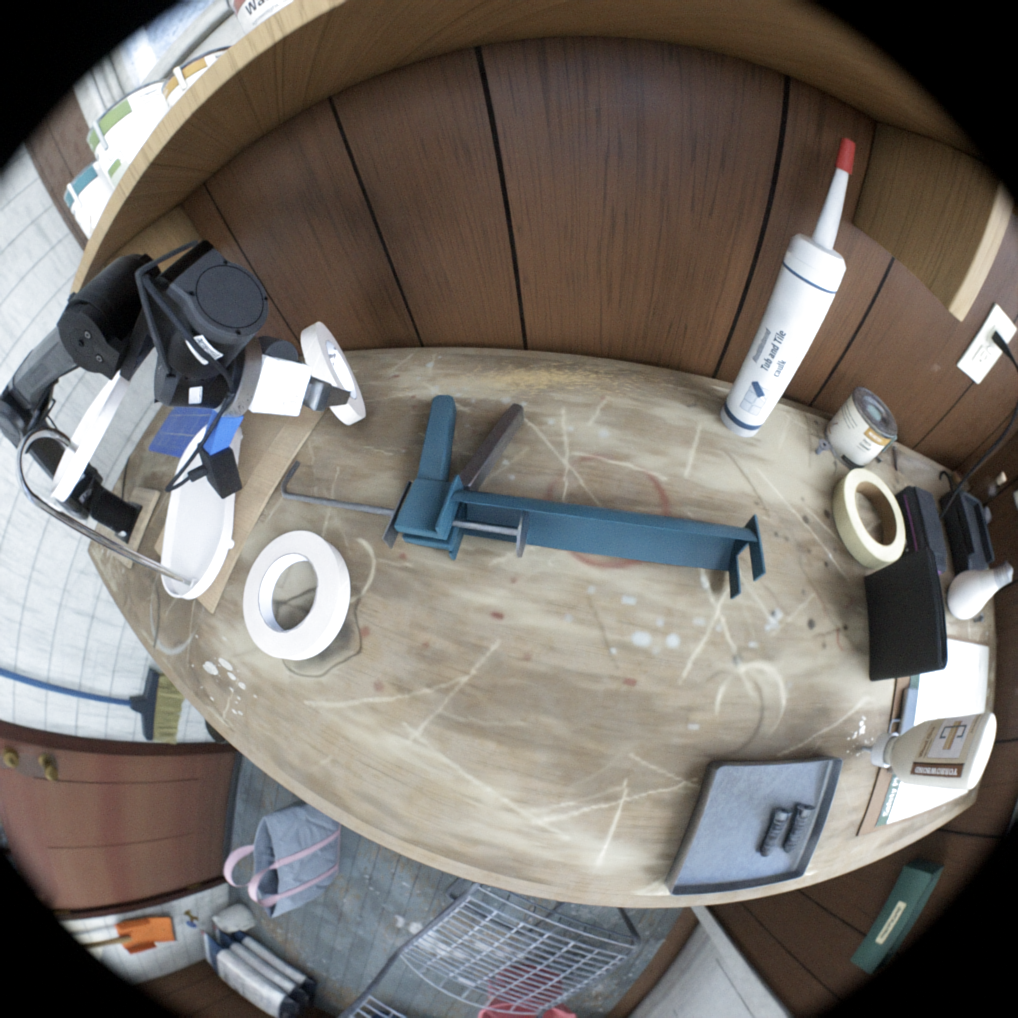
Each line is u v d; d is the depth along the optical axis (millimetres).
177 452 460
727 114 95
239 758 930
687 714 203
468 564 286
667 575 255
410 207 260
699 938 357
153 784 493
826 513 247
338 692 248
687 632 232
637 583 257
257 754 222
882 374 216
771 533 252
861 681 168
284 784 208
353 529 319
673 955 359
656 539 259
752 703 194
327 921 563
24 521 240
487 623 261
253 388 202
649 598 250
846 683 173
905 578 149
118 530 358
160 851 367
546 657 243
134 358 120
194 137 64
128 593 337
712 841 143
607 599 255
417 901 651
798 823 120
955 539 166
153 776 508
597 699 222
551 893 148
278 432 405
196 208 224
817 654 195
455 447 345
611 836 168
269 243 304
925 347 145
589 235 256
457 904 389
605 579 263
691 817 161
